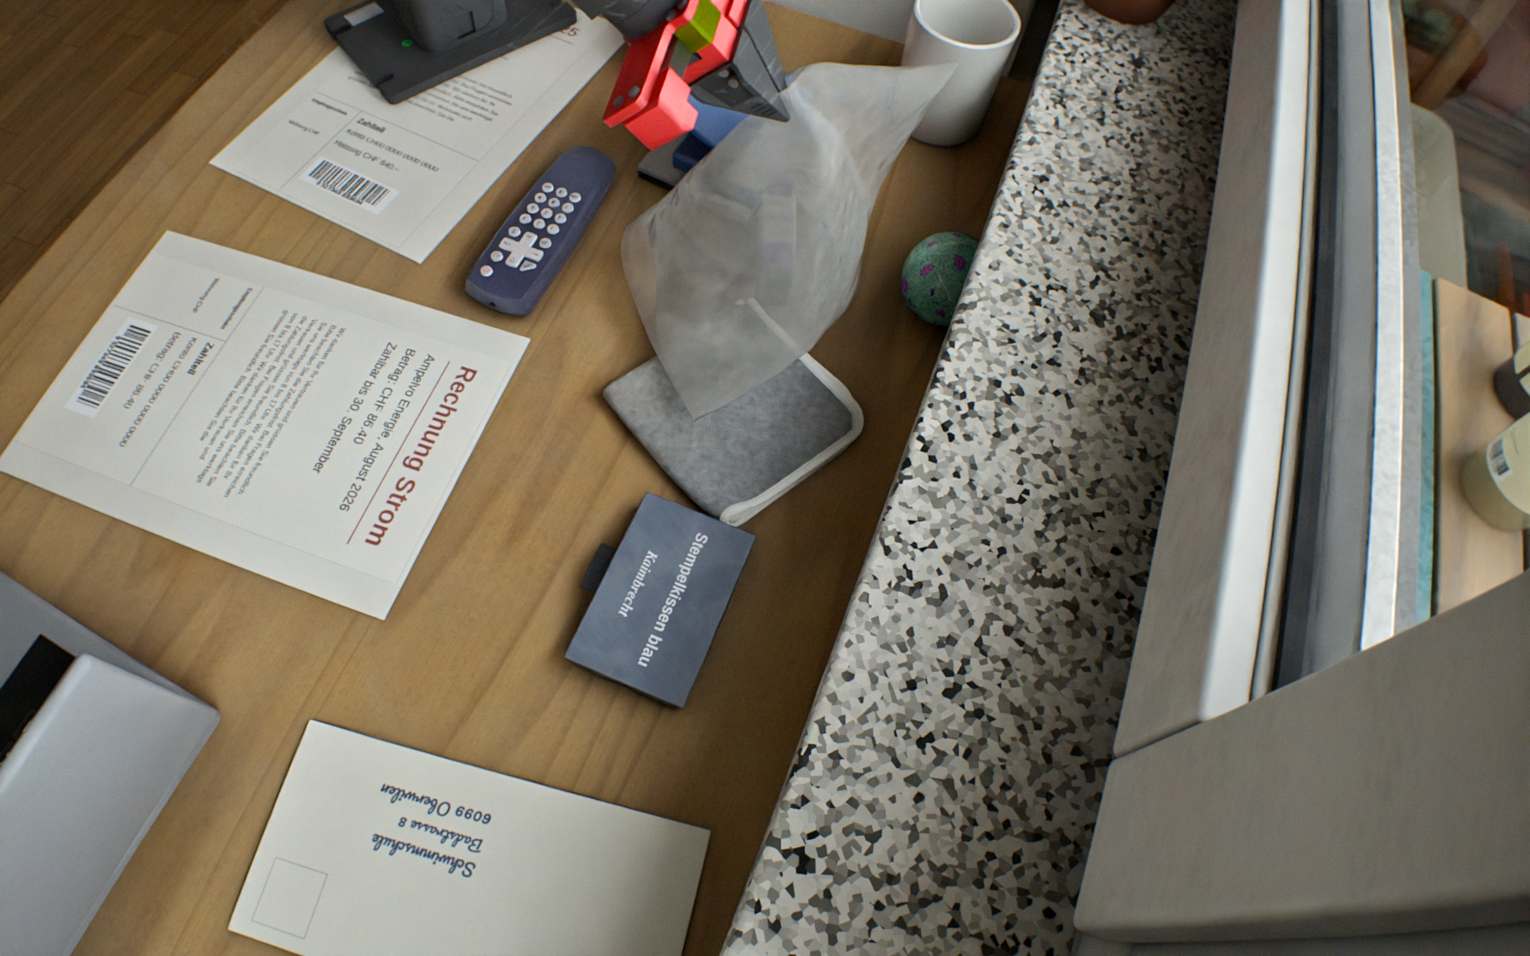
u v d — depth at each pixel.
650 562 0.521
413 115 0.693
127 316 0.598
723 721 0.498
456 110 0.697
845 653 0.404
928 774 0.383
